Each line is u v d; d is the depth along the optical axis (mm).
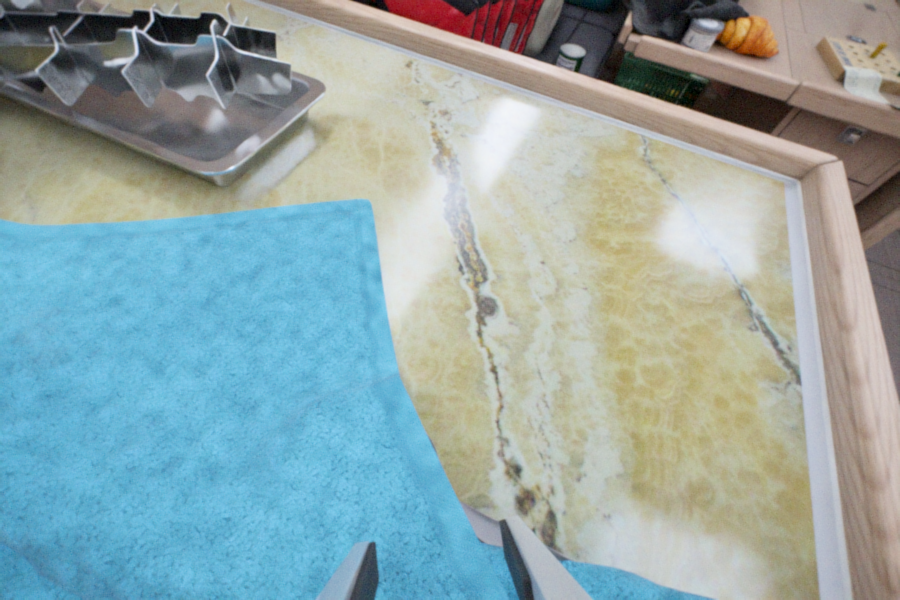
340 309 209
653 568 162
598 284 242
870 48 924
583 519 170
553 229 264
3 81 247
